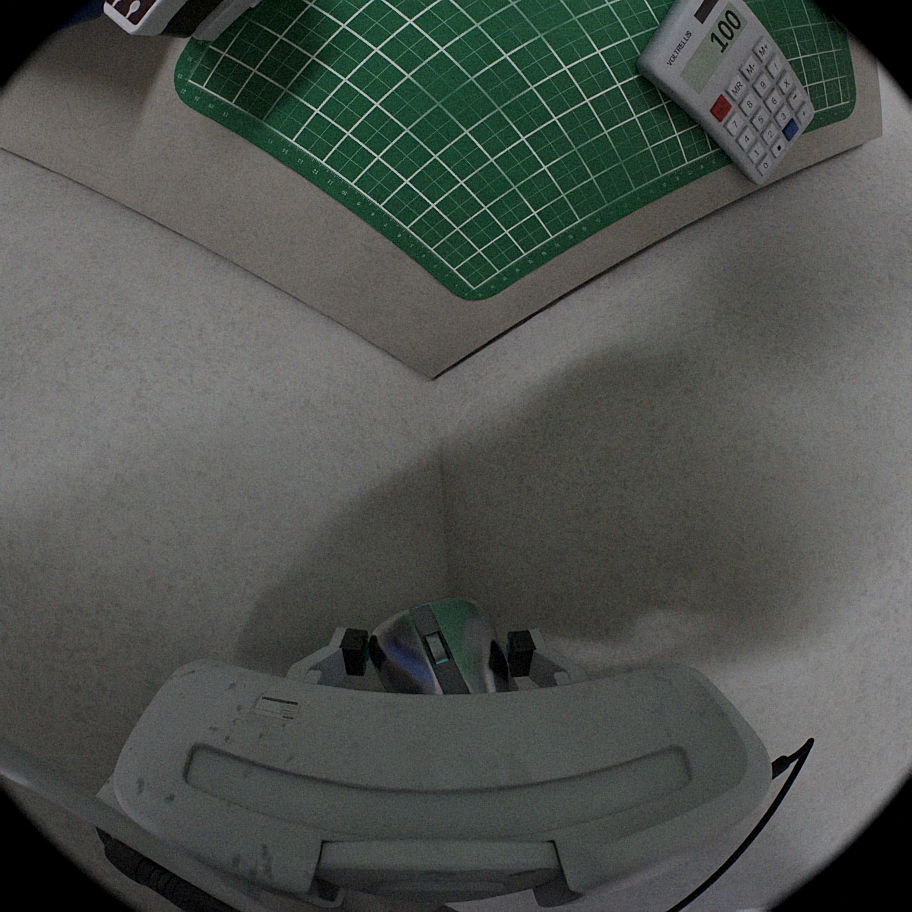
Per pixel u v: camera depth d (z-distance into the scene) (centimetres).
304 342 25.2
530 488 24.9
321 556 19.4
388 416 29.7
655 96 10.6
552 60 9.9
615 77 10.2
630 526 18.6
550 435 25.3
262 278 22.1
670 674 8.4
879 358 8.3
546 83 11.3
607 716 7.3
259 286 23.2
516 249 22.1
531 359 29.3
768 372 14.5
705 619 13.2
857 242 9.0
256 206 16.8
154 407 14.1
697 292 19.4
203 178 13.7
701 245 19.8
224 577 14.1
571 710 7.8
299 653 15.3
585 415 23.7
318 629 16.9
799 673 7.8
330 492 22.0
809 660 7.8
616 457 20.9
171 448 14.3
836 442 10.4
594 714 7.5
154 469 13.1
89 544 8.9
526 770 5.8
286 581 16.9
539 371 28.2
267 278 22.2
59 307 9.4
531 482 25.0
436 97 12.3
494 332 30.0
